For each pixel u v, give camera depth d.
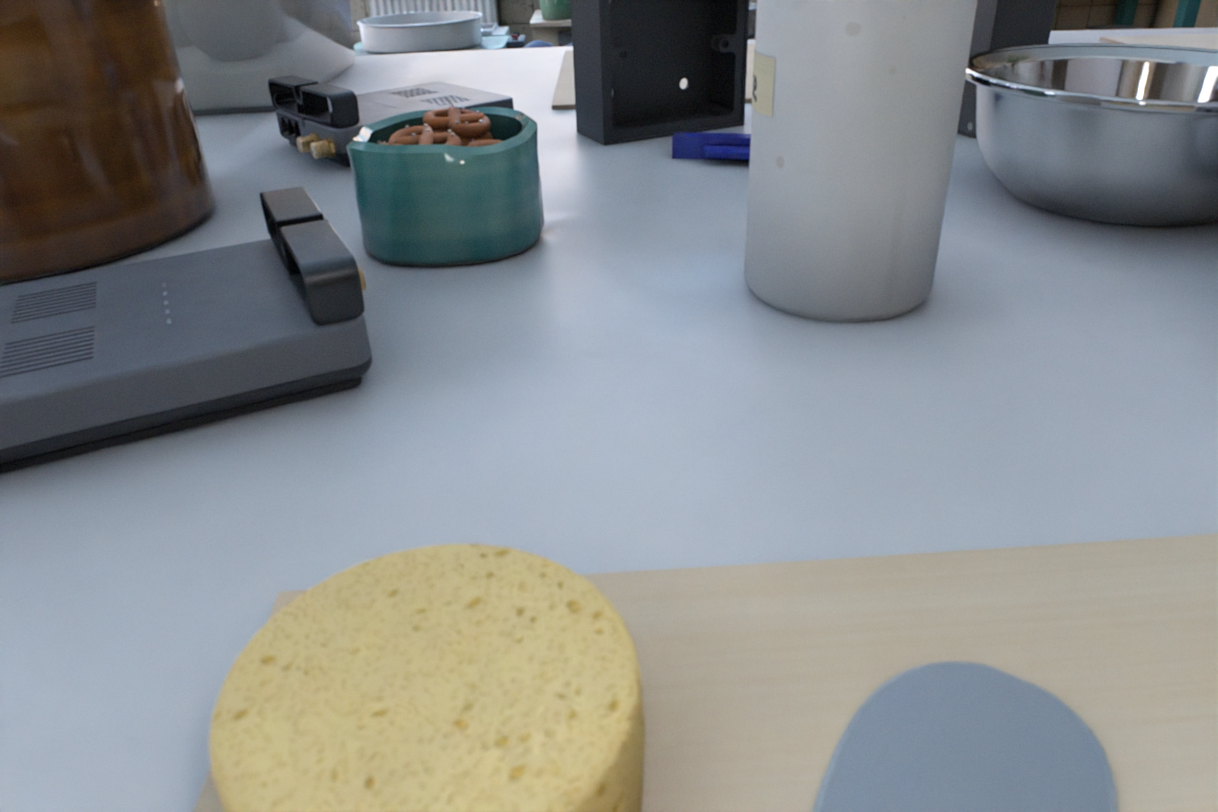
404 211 0.365
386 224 0.371
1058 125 0.376
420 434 0.260
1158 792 0.144
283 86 0.581
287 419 0.270
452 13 3.455
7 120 0.352
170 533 0.222
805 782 0.148
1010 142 0.403
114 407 0.250
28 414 0.240
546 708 0.126
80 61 0.364
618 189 0.475
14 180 0.362
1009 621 0.179
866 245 0.300
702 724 0.160
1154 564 0.193
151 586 0.204
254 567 0.209
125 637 0.190
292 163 0.552
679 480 0.235
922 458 0.240
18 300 0.300
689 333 0.314
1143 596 0.184
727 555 0.207
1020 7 0.514
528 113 0.659
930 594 0.187
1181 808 0.141
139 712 0.171
